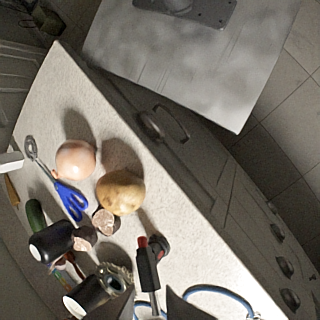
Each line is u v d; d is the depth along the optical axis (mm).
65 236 413
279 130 969
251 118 1026
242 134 1064
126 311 110
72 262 470
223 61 296
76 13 1418
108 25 375
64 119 399
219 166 709
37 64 1380
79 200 422
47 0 1558
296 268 602
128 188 284
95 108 356
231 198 538
